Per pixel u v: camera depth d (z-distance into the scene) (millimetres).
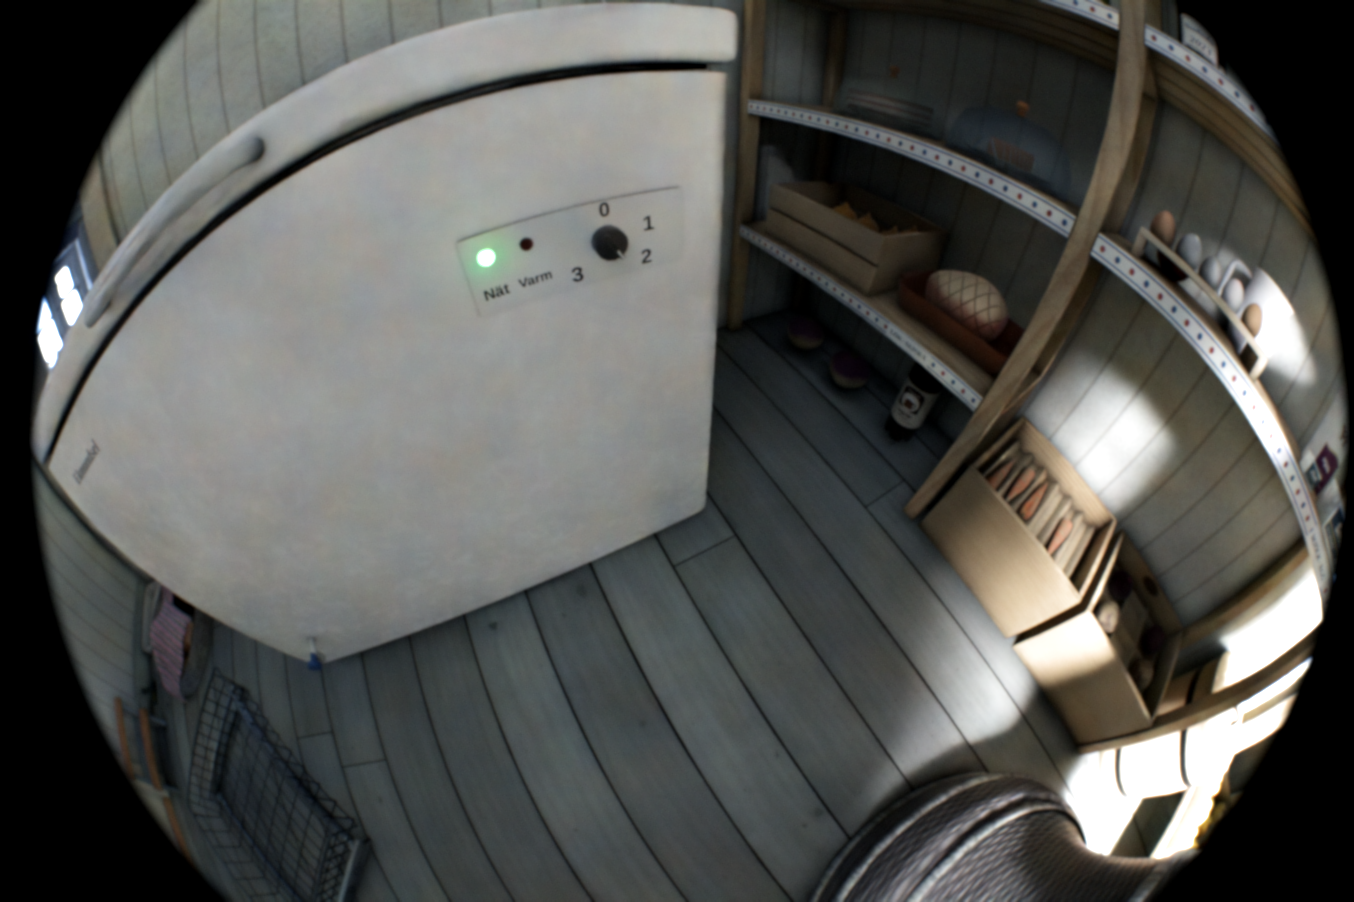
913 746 525
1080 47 192
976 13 304
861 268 733
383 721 520
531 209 273
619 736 571
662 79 236
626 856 417
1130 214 335
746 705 610
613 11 174
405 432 348
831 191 929
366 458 338
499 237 273
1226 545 246
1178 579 375
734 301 1198
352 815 350
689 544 821
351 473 337
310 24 180
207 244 116
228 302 157
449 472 416
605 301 373
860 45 636
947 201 716
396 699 558
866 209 904
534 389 404
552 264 315
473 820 425
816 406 1076
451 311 297
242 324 177
